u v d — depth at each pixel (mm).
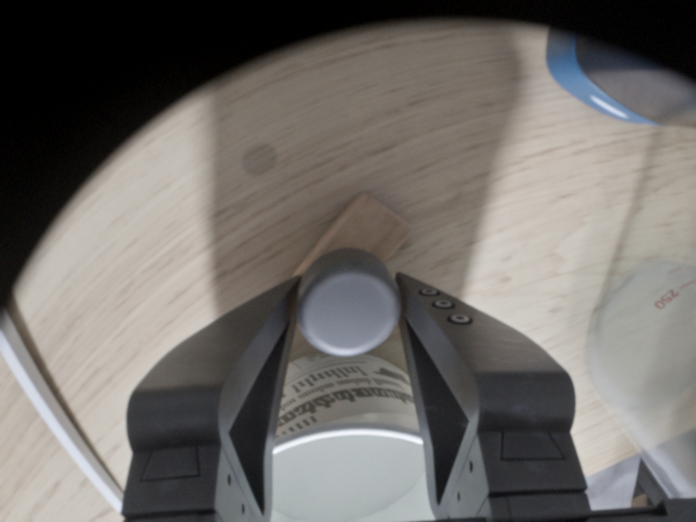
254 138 99
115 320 127
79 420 149
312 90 91
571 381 78
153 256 117
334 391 144
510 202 145
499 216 148
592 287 182
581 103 112
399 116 108
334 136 109
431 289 108
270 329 91
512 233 155
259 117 93
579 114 116
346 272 94
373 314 104
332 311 100
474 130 118
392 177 127
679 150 130
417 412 120
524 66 98
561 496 77
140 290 124
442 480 113
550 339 198
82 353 129
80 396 141
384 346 180
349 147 114
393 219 127
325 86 92
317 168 116
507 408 76
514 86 105
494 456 77
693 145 128
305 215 129
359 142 113
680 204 153
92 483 174
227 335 79
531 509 74
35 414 134
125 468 177
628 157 133
